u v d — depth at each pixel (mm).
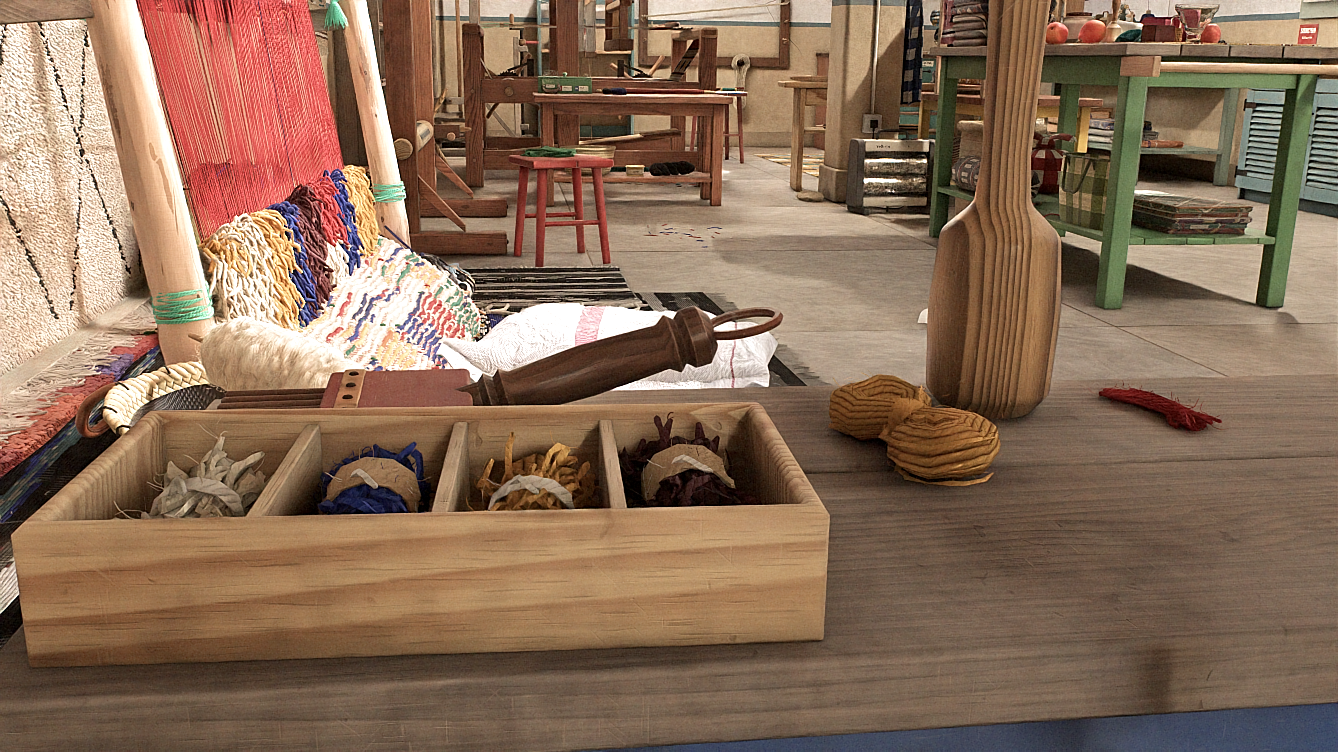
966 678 414
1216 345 2894
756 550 406
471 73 6012
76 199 2695
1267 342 2934
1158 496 563
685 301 3300
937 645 416
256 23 1986
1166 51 3095
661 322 641
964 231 661
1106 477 588
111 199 2943
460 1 8768
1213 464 610
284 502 439
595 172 3815
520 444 519
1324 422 685
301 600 394
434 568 396
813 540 407
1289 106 3243
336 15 2329
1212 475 594
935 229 4607
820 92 6057
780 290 3509
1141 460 620
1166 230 3353
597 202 3835
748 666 404
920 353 2770
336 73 7109
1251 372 2642
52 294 2534
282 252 1869
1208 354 2802
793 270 3849
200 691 381
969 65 4236
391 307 2161
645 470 485
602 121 9130
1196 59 3156
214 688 381
